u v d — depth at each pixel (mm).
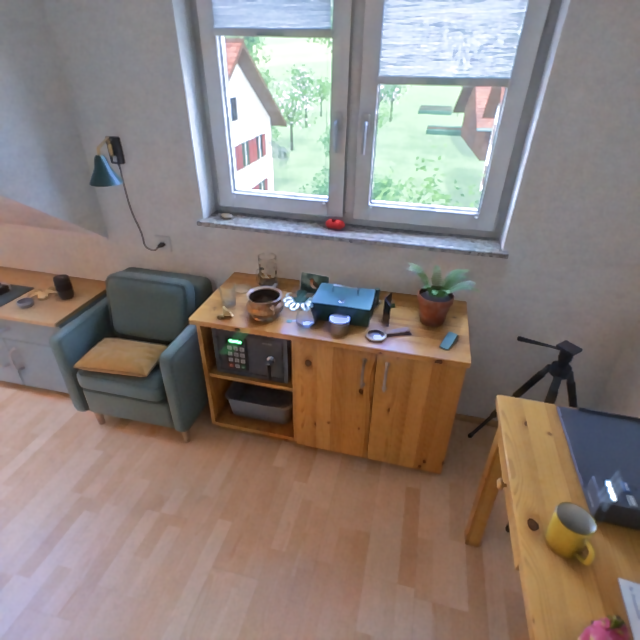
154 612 1568
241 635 1510
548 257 1824
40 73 1827
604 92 1501
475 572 1700
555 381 1687
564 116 1561
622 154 1579
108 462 2113
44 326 2174
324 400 1933
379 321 1852
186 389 2000
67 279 2263
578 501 1131
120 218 2248
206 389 2209
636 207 1654
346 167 1966
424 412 1827
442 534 1826
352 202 2042
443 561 1732
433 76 1679
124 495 1961
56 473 2059
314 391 1919
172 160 2011
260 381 2024
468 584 1662
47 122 1886
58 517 1872
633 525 1062
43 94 1852
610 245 1744
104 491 1978
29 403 2452
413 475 2071
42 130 1868
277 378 2011
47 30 1836
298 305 1937
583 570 985
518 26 1549
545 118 1577
